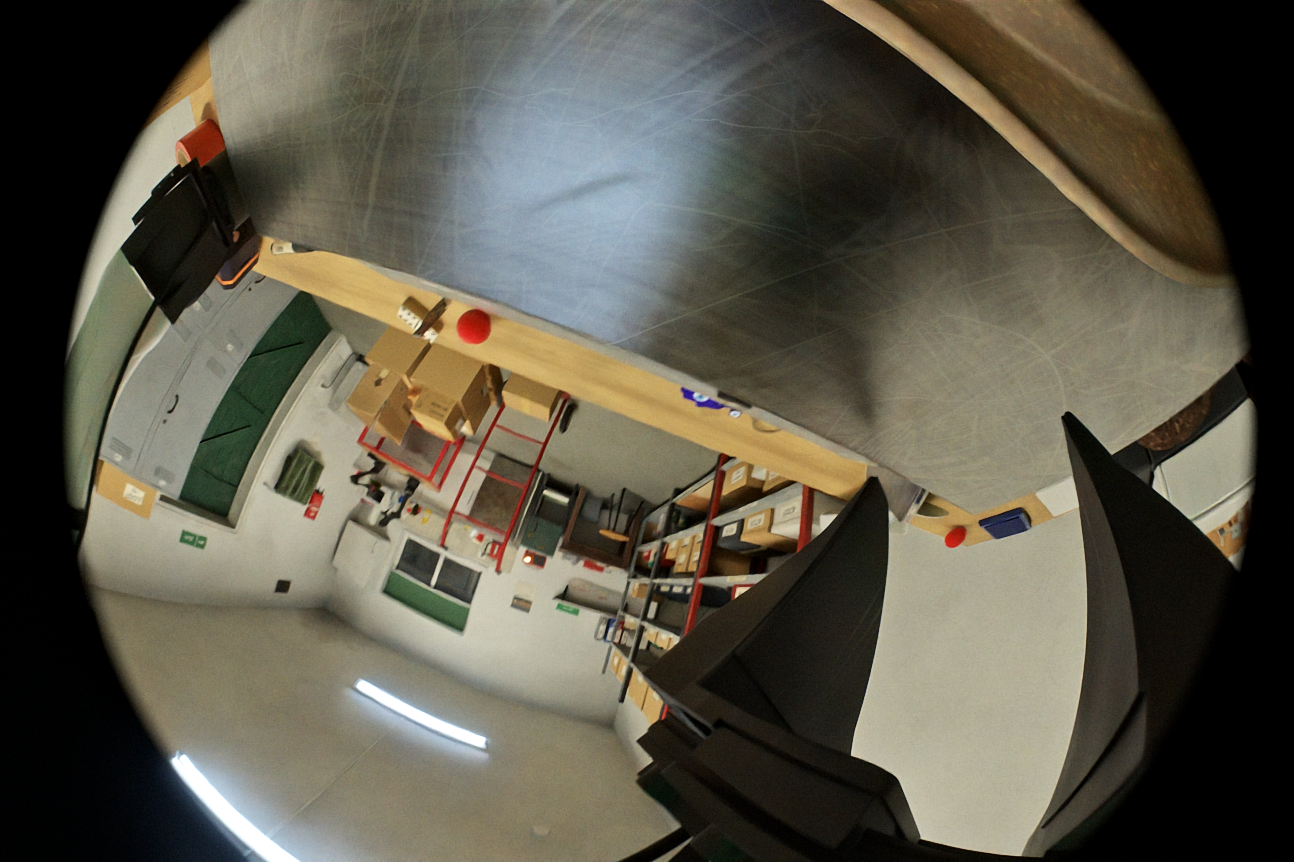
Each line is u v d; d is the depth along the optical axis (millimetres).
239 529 1114
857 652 67
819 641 63
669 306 70
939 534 406
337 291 244
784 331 68
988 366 54
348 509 2790
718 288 63
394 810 520
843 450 183
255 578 1250
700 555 1874
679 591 2121
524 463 3532
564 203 53
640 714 2505
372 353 1494
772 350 74
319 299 1682
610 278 67
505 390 1736
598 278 68
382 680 1773
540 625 3299
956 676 571
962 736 414
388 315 267
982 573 671
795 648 60
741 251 55
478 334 218
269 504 1500
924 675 682
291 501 1799
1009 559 594
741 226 50
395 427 1605
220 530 899
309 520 2084
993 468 82
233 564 1003
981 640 560
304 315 1617
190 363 468
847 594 71
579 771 1744
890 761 566
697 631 69
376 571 2745
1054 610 371
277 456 1571
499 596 3292
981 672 498
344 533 2633
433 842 450
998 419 65
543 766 1659
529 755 1760
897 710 688
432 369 1589
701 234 54
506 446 3213
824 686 60
